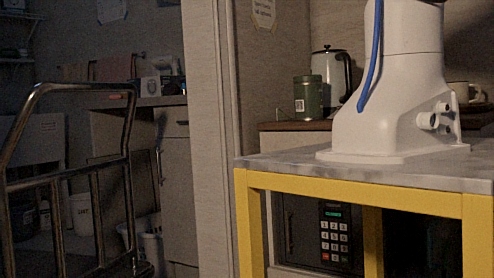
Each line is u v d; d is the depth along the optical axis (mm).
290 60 1652
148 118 2681
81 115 3389
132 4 2936
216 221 1372
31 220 3188
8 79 3549
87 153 3393
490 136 1177
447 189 471
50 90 1176
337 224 1316
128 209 1645
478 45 1438
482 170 491
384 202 529
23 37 3643
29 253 1903
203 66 1339
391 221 1276
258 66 1487
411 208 505
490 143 712
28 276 1636
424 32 635
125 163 1620
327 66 1497
